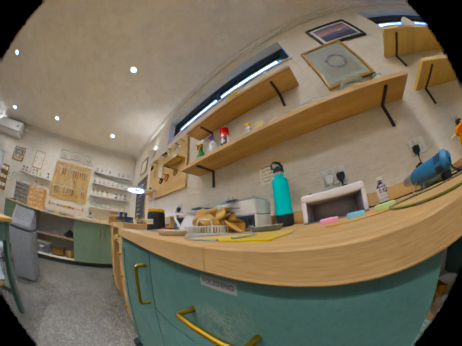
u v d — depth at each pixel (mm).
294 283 87
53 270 726
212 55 1249
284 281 93
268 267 106
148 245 287
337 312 63
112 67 1074
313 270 81
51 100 954
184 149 1447
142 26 744
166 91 1662
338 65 533
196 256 170
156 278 282
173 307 215
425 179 106
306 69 708
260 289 123
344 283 61
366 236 63
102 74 1100
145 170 2369
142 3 495
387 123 359
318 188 585
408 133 269
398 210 93
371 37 309
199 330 115
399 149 313
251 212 548
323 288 83
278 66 876
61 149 1791
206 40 1061
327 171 561
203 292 173
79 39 496
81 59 747
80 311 417
